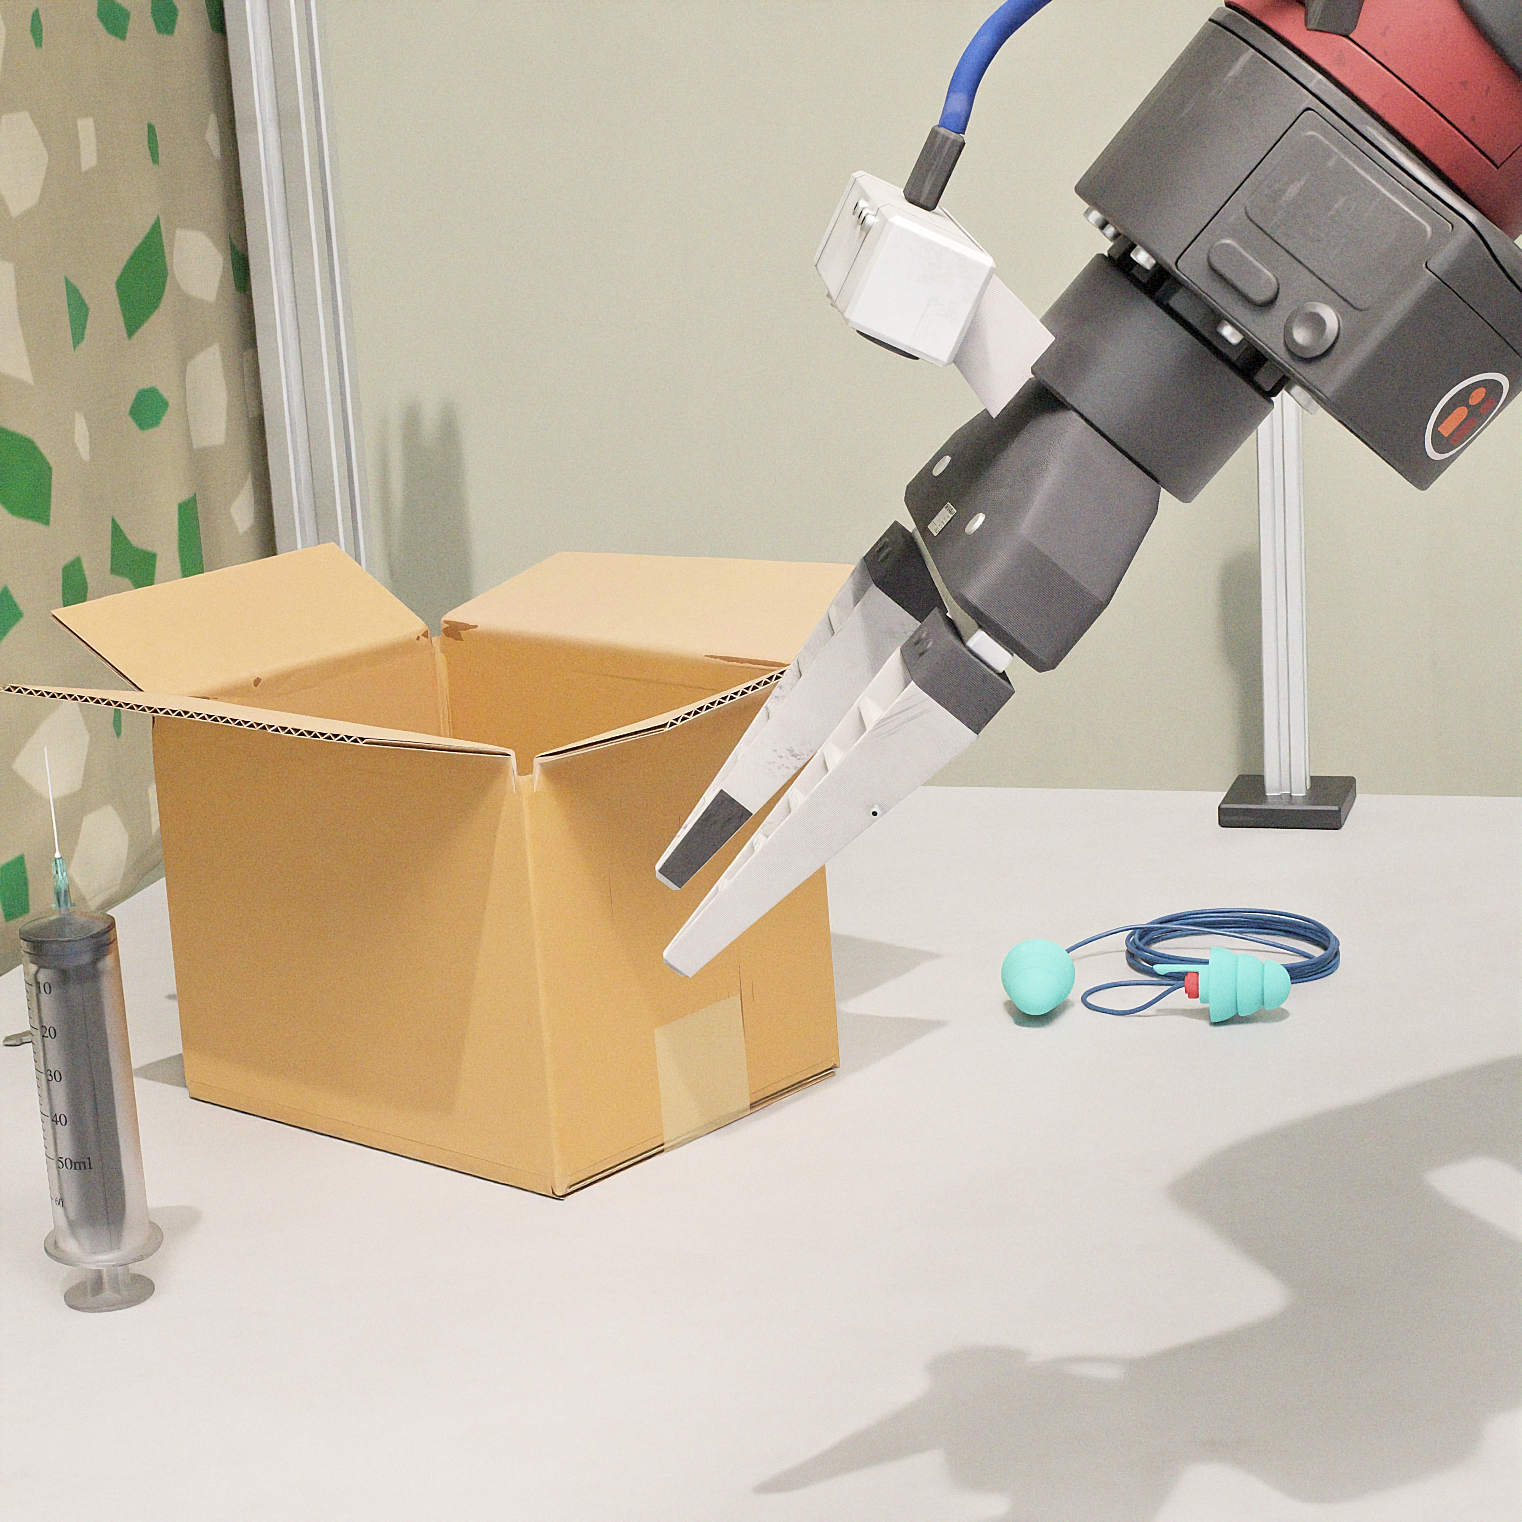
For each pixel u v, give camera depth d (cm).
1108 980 140.3
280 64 170.0
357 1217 119.1
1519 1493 93.3
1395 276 68.5
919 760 70.6
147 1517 97.0
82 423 158.4
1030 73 189.8
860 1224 115.6
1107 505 70.8
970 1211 116.1
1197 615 194.9
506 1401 103.2
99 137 160.1
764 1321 108.0
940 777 202.2
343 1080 125.8
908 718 70.1
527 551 206.5
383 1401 103.8
